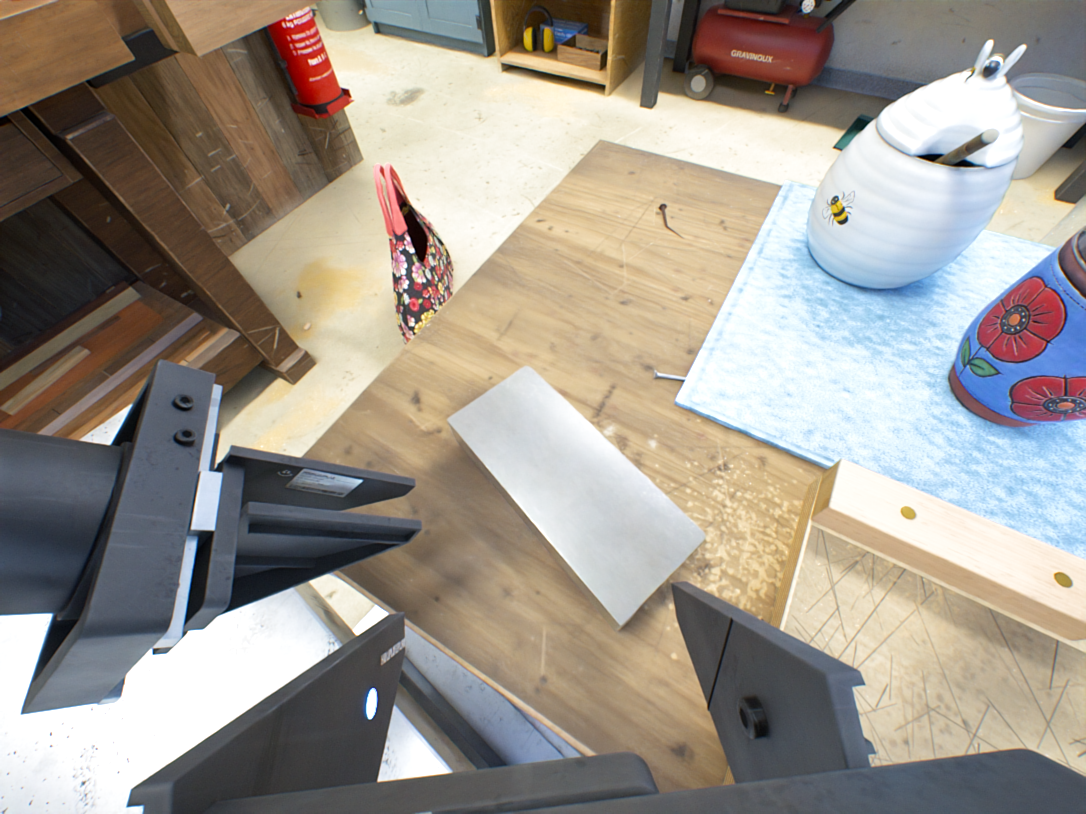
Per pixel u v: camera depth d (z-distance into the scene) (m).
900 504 0.228
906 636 0.215
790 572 0.239
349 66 2.532
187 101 1.369
